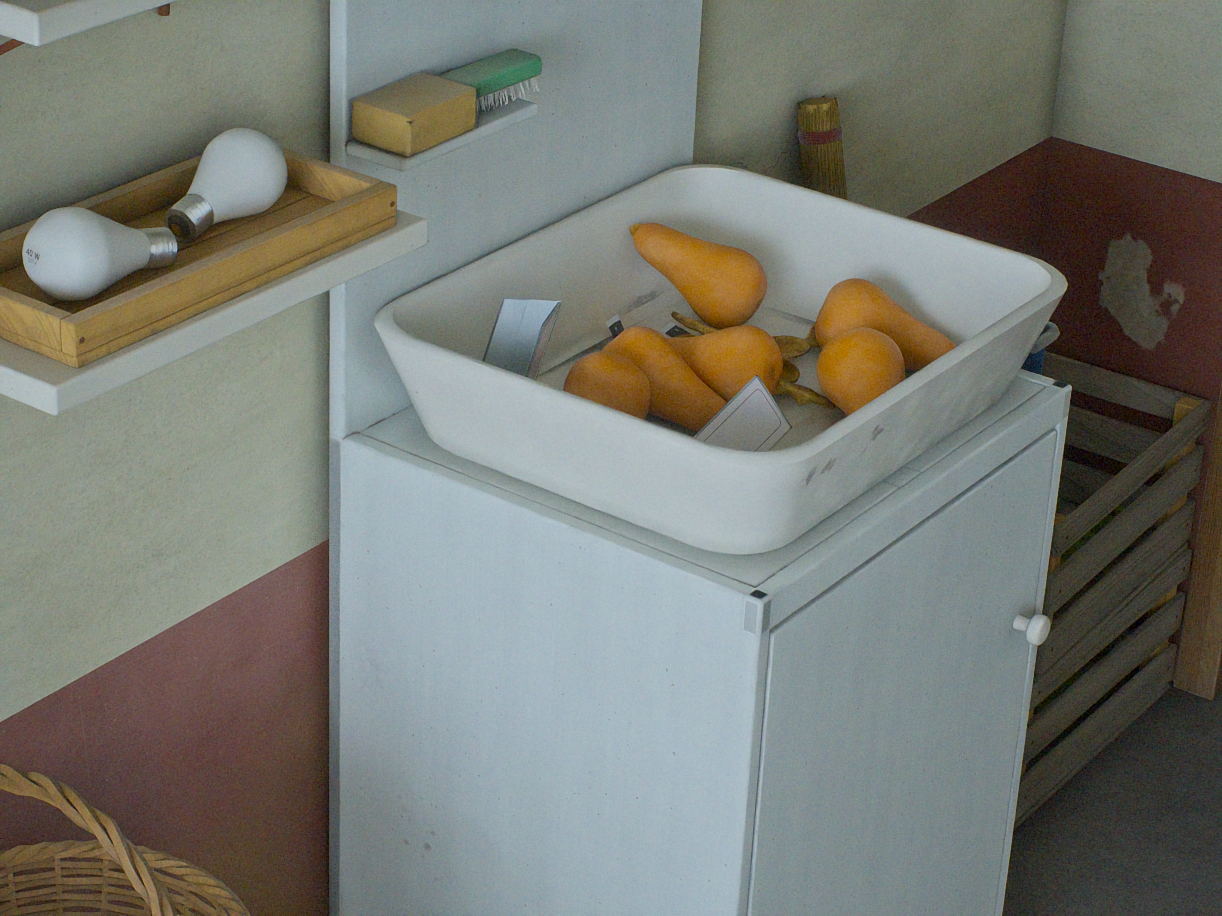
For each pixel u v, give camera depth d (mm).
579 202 2345
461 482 2123
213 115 1979
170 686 2136
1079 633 2957
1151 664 3188
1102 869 2934
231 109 1993
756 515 2001
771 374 2214
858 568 2104
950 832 2399
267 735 2257
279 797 2297
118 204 1884
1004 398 2294
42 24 1594
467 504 2124
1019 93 3016
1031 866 2933
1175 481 3073
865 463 2087
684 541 2048
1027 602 2383
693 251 2348
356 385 2171
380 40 2066
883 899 2325
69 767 2068
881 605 2148
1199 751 3141
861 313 2281
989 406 2264
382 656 2239
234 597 2167
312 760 2319
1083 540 3068
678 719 2073
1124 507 3136
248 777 2253
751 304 2341
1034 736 2951
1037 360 2409
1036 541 2359
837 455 2022
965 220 3003
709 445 1974
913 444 2157
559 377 2276
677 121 2431
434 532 2155
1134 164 3065
